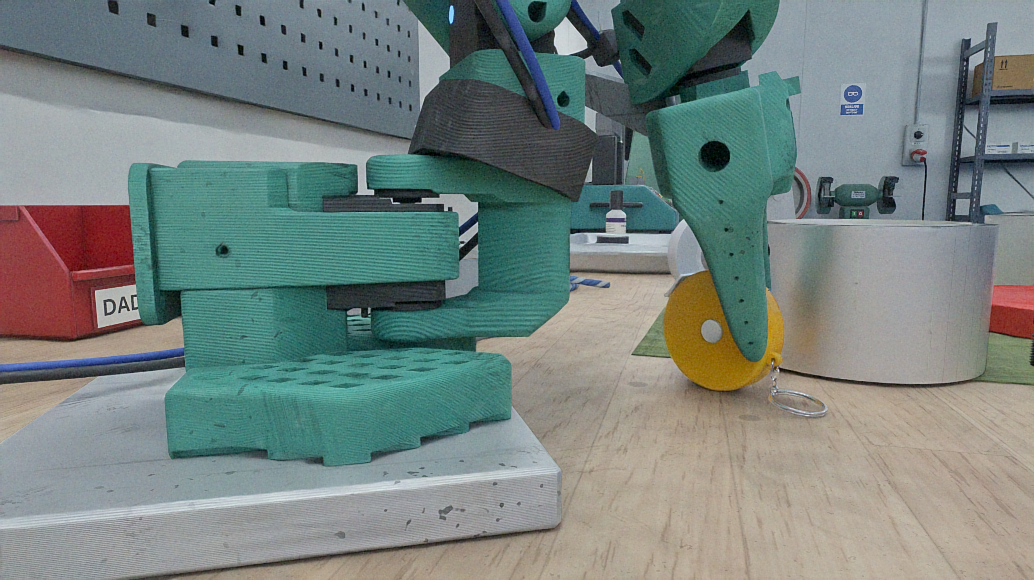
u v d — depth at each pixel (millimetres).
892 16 4226
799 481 182
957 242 267
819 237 280
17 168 460
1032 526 157
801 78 4408
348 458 153
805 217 4518
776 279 299
